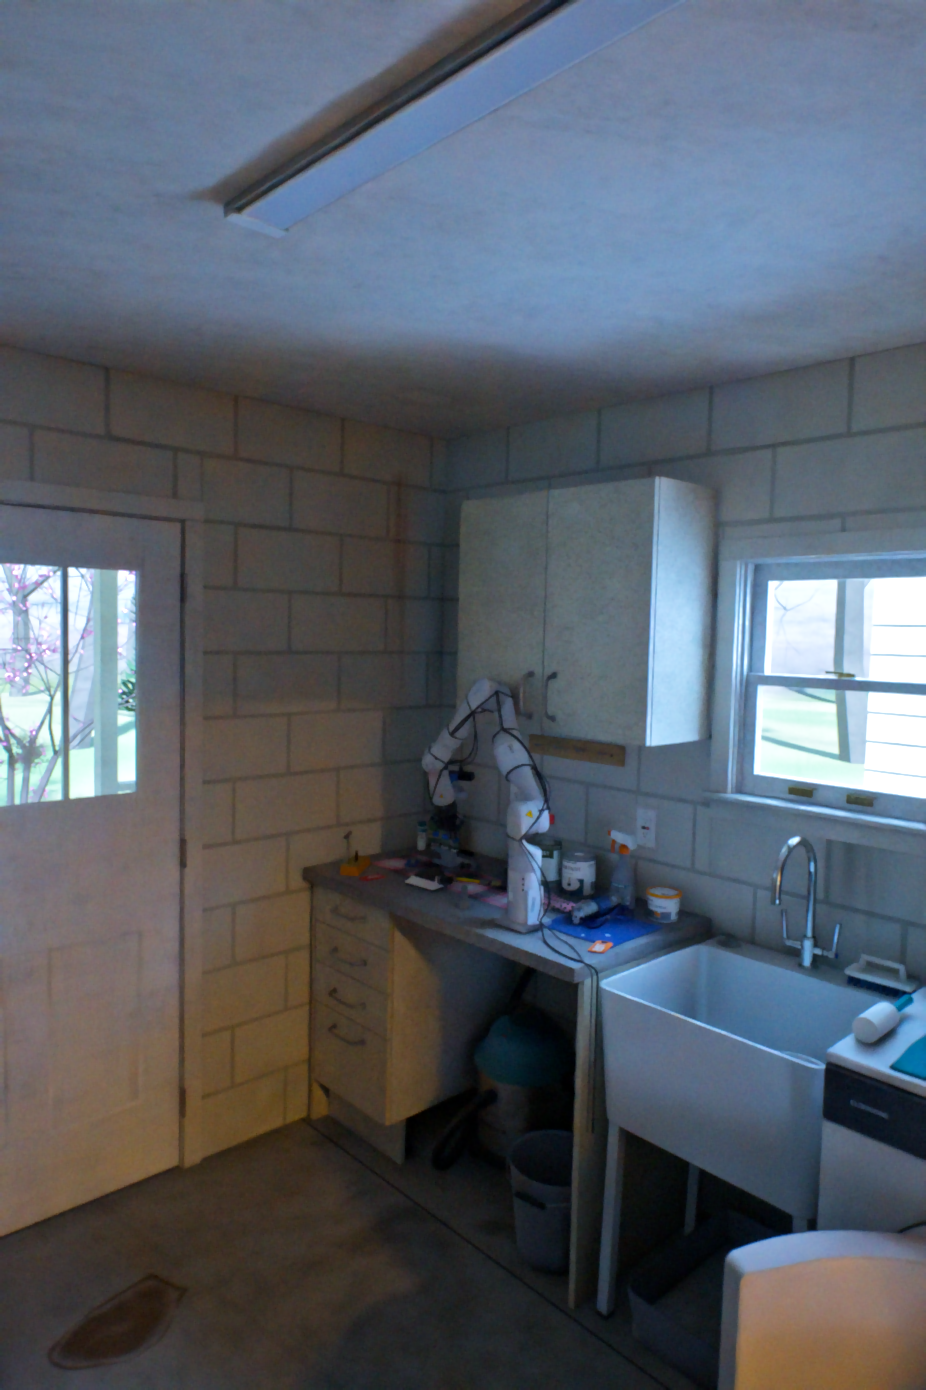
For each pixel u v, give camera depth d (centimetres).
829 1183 173.4
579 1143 228.7
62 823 256.8
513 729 265.5
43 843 253.6
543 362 243.2
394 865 315.5
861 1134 168.8
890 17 105.2
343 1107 315.3
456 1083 307.4
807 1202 187.3
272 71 118.0
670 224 159.6
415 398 284.3
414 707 342.6
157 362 251.2
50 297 202.5
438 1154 278.0
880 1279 143.2
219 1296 233.6
